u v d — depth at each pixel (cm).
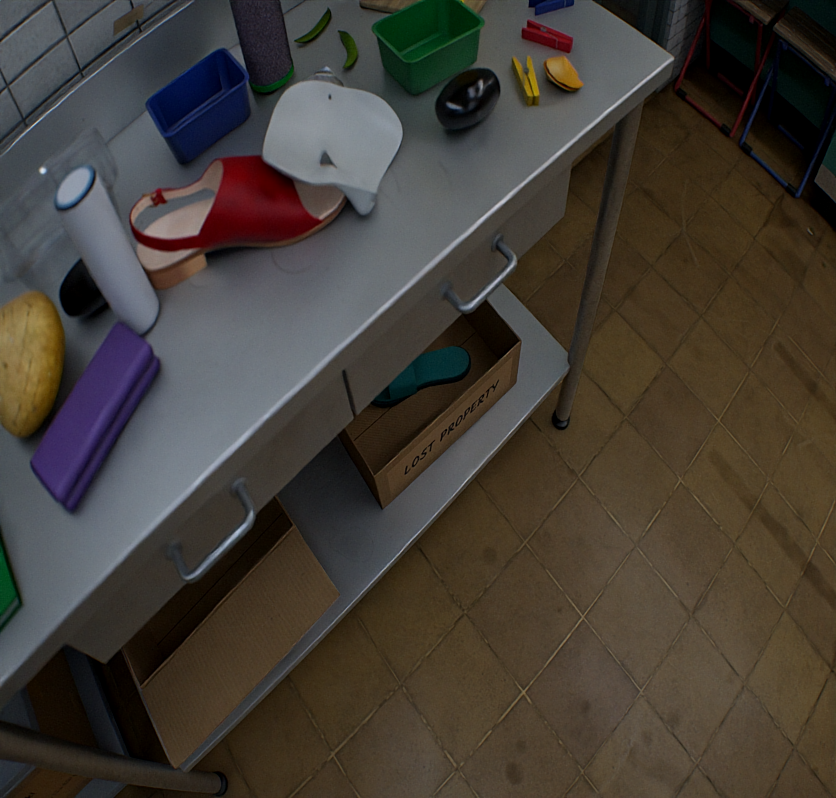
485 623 125.6
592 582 127.5
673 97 200.2
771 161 184.1
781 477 133.4
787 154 185.9
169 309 57.5
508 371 118.1
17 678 42.4
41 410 49.0
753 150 186.7
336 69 73.2
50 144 65.0
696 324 155.3
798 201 175.1
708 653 117.3
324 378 54.5
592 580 127.7
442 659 122.8
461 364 125.0
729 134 188.5
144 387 52.4
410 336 67.1
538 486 138.5
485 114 64.3
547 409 147.2
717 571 125.3
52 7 57.8
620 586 126.4
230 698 80.2
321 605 85.8
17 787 83.3
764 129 192.1
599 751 111.3
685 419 143.0
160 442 50.8
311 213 60.2
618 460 139.8
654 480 136.7
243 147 67.7
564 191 75.3
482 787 110.4
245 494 57.4
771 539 126.8
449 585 129.9
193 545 57.7
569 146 64.2
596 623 123.4
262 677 81.3
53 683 102.7
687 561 127.2
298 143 60.5
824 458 134.1
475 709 117.7
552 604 126.2
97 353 51.5
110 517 47.8
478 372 126.1
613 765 109.6
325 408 62.3
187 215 59.8
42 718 90.5
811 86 172.2
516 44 73.4
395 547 111.6
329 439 66.4
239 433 50.7
